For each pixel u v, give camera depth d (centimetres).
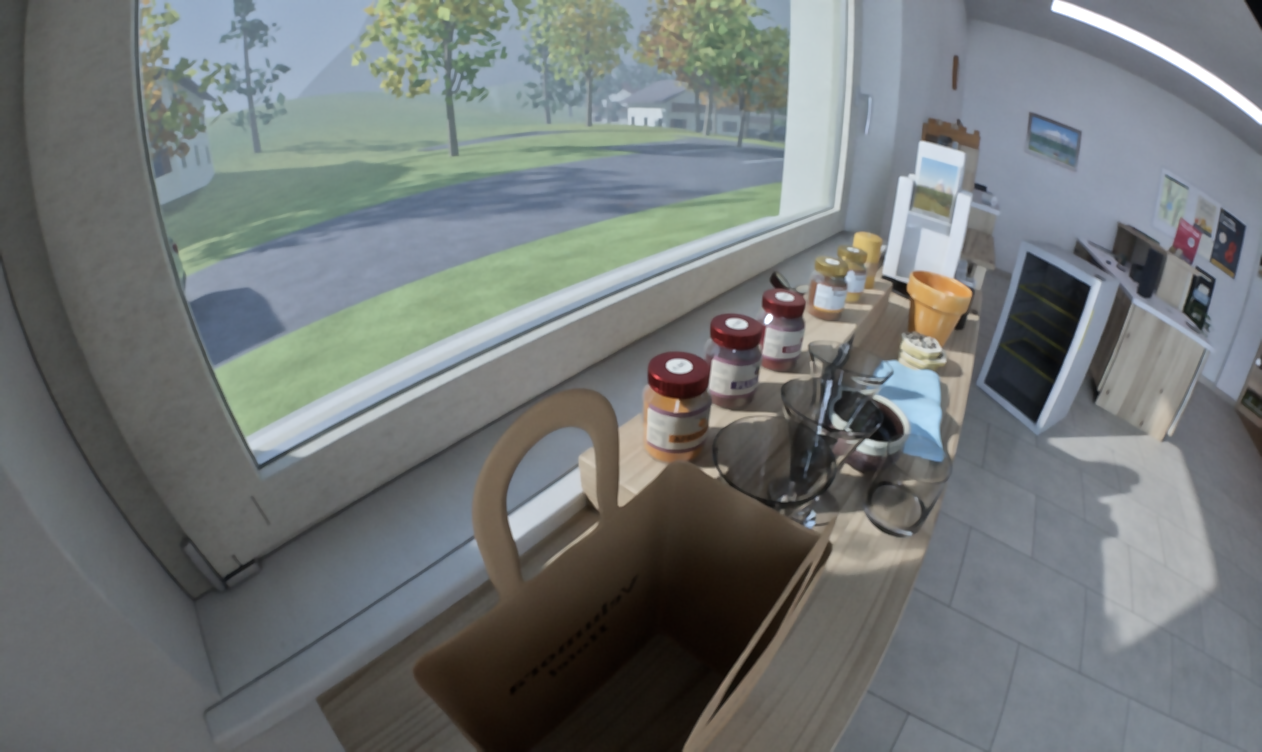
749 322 52.5
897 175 135.5
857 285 79.6
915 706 87.0
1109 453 152.4
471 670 19.8
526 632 22.2
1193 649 53.2
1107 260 211.7
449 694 19.4
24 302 15.1
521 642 22.3
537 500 50.2
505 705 23.9
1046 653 86.2
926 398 64.2
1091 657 77.7
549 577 21.8
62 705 12.4
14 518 11.0
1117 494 129.5
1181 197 171.3
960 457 164.0
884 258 130.9
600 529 23.6
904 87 114.3
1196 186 149.4
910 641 103.5
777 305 57.1
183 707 23.5
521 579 20.0
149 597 24.9
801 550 23.4
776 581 25.7
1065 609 95.8
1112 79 182.3
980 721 77.3
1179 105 127.3
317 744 37.6
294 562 41.4
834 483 53.8
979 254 165.0
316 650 33.4
